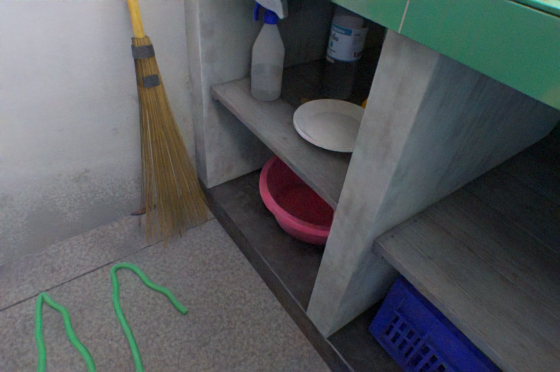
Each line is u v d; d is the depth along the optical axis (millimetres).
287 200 1227
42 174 983
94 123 982
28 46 788
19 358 899
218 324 1006
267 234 1120
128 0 790
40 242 1109
